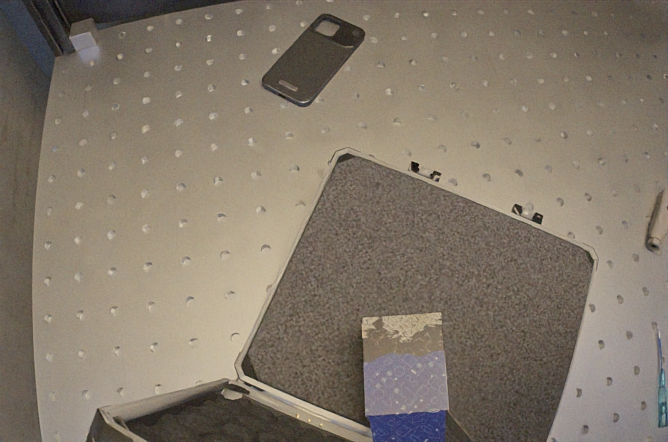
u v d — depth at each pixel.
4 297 0.785
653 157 0.665
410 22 0.743
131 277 0.584
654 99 0.710
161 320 0.565
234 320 0.568
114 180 0.633
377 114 0.675
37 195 0.623
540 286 0.506
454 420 0.382
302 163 0.645
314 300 0.502
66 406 0.520
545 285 0.507
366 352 0.412
